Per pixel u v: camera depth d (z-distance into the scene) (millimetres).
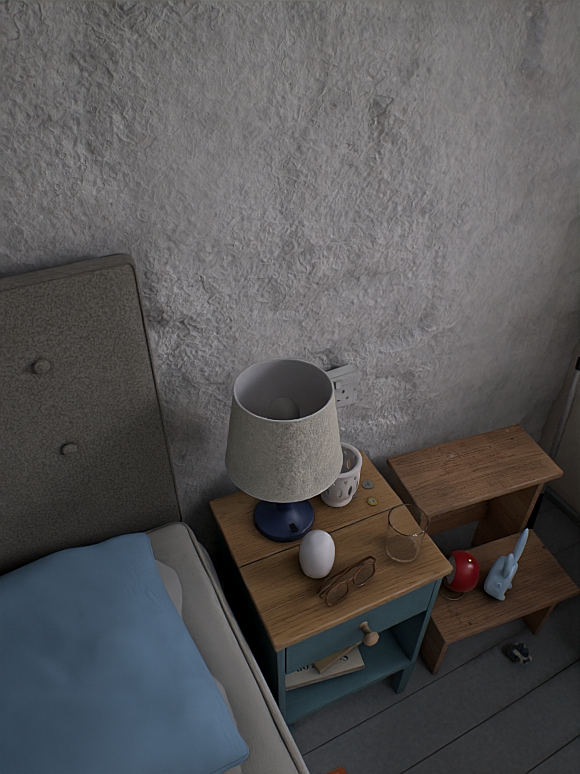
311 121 914
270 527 1145
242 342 1098
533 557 1493
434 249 1202
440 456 1438
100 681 759
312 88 878
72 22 693
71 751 697
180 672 798
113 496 1093
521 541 1326
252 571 1089
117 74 743
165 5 722
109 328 887
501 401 1676
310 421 915
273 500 986
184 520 1328
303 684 1278
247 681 910
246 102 838
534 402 1776
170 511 1198
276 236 1001
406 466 1411
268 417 992
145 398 999
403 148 1015
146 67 753
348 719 1410
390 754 1346
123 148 802
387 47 886
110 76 743
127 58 738
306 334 1175
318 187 977
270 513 1166
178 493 1192
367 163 1012
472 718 1409
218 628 980
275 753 826
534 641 1567
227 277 1004
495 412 1690
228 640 964
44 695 740
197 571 1068
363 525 1174
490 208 1201
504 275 1342
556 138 1173
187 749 743
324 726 1397
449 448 1460
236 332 1080
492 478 1380
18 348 834
